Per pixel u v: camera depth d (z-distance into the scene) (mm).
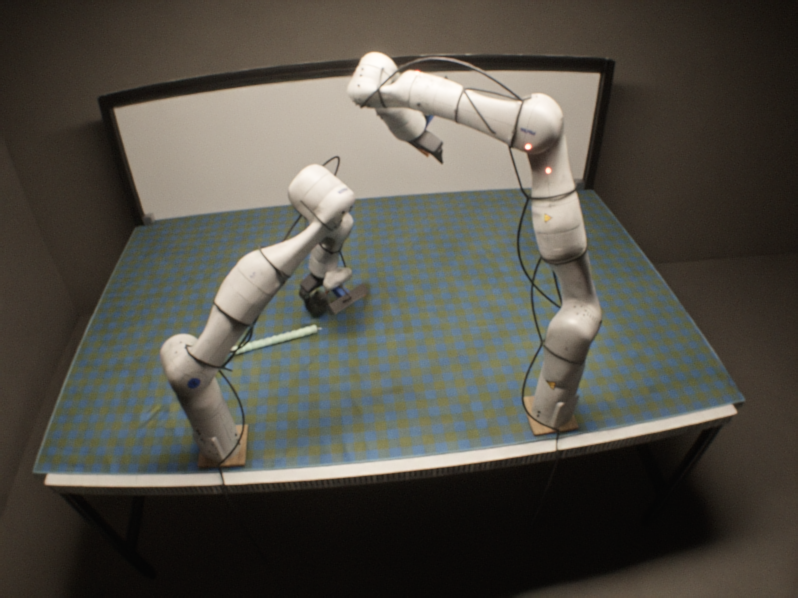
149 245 1822
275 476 1108
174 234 1873
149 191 1880
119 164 1748
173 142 1768
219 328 911
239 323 919
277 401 1269
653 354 1363
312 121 1799
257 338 1441
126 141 1730
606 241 1786
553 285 1600
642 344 1394
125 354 1391
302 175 891
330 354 1391
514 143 834
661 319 1470
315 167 906
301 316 1509
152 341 1433
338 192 900
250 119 1760
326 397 1278
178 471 1105
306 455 1148
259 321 1495
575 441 1164
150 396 1274
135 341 1432
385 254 1738
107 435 1172
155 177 1846
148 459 1125
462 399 1268
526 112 797
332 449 1161
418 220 1898
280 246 919
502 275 1642
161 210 1942
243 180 1914
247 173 1897
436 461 1137
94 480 1072
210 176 1882
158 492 1099
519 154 1983
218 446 1075
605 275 1636
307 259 1725
